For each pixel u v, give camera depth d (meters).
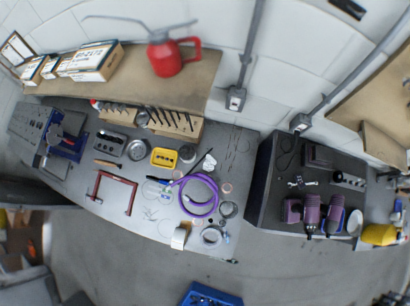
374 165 0.771
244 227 1.571
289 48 0.338
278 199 0.717
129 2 0.268
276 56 0.382
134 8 0.291
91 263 1.425
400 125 0.332
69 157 0.744
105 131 0.876
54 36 0.339
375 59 0.221
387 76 0.224
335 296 1.274
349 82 0.319
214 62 0.401
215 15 0.303
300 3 0.205
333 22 0.207
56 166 0.837
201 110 0.366
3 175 0.725
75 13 0.263
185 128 0.803
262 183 0.794
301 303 1.304
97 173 0.832
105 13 0.294
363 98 0.351
